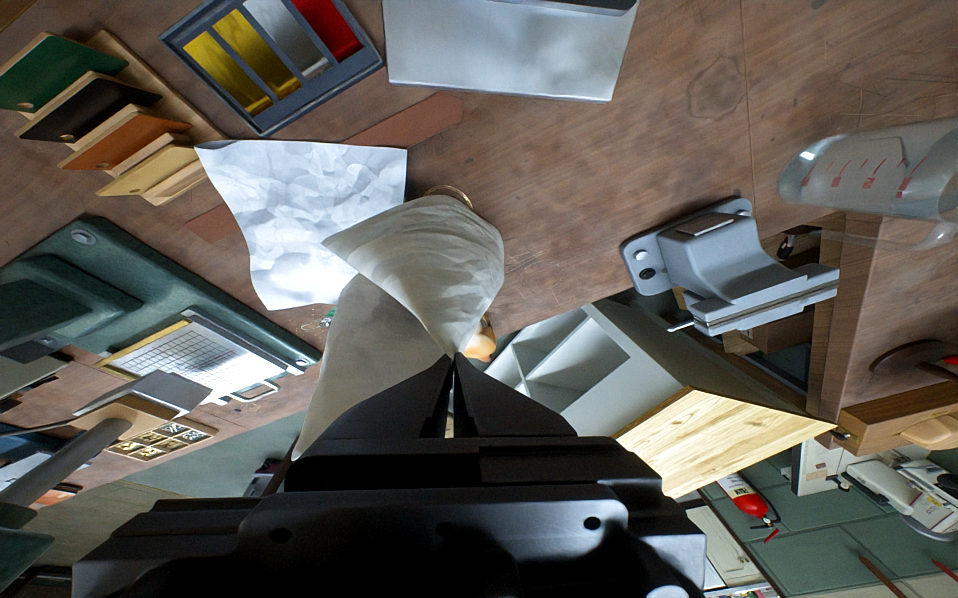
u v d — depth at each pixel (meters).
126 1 0.223
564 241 0.380
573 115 0.294
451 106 0.278
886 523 1.367
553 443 0.052
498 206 0.344
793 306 0.323
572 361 1.171
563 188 0.338
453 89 0.268
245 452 2.112
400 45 0.242
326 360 0.157
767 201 0.369
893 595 1.204
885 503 1.168
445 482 0.050
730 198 0.359
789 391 1.023
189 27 0.231
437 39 0.241
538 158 0.316
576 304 0.447
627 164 0.327
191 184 0.295
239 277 0.372
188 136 0.270
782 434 0.749
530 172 0.324
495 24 0.239
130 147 0.251
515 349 1.439
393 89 0.269
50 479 0.244
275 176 0.301
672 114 0.301
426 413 0.063
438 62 0.250
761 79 0.289
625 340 0.828
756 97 0.298
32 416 0.498
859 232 0.436
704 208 0.366
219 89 0.256
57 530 2.641
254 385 0.460
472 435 0.063
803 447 1.093
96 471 0.619
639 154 0.322
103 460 0.597
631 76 0.278
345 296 0.220
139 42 0.237
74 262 0.316
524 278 0.410
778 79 0.290
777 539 1.467
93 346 0.387
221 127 0.276
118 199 0.306
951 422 0.662
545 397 1.153
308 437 0.114
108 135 0.225
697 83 0.286
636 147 0.317
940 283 0.486
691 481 0.900
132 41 0.236
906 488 1.113
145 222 0.322
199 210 0.319
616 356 1.175
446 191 0.329
